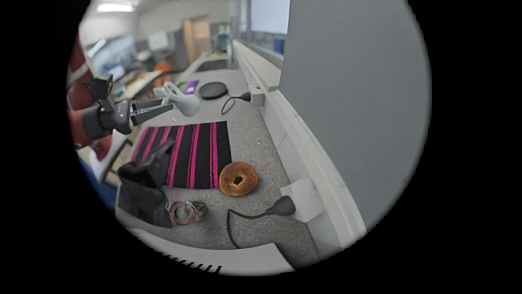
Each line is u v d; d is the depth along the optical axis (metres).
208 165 0.228
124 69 1.514
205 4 2.240
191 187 0.164
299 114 0.175
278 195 0.163
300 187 0.104
